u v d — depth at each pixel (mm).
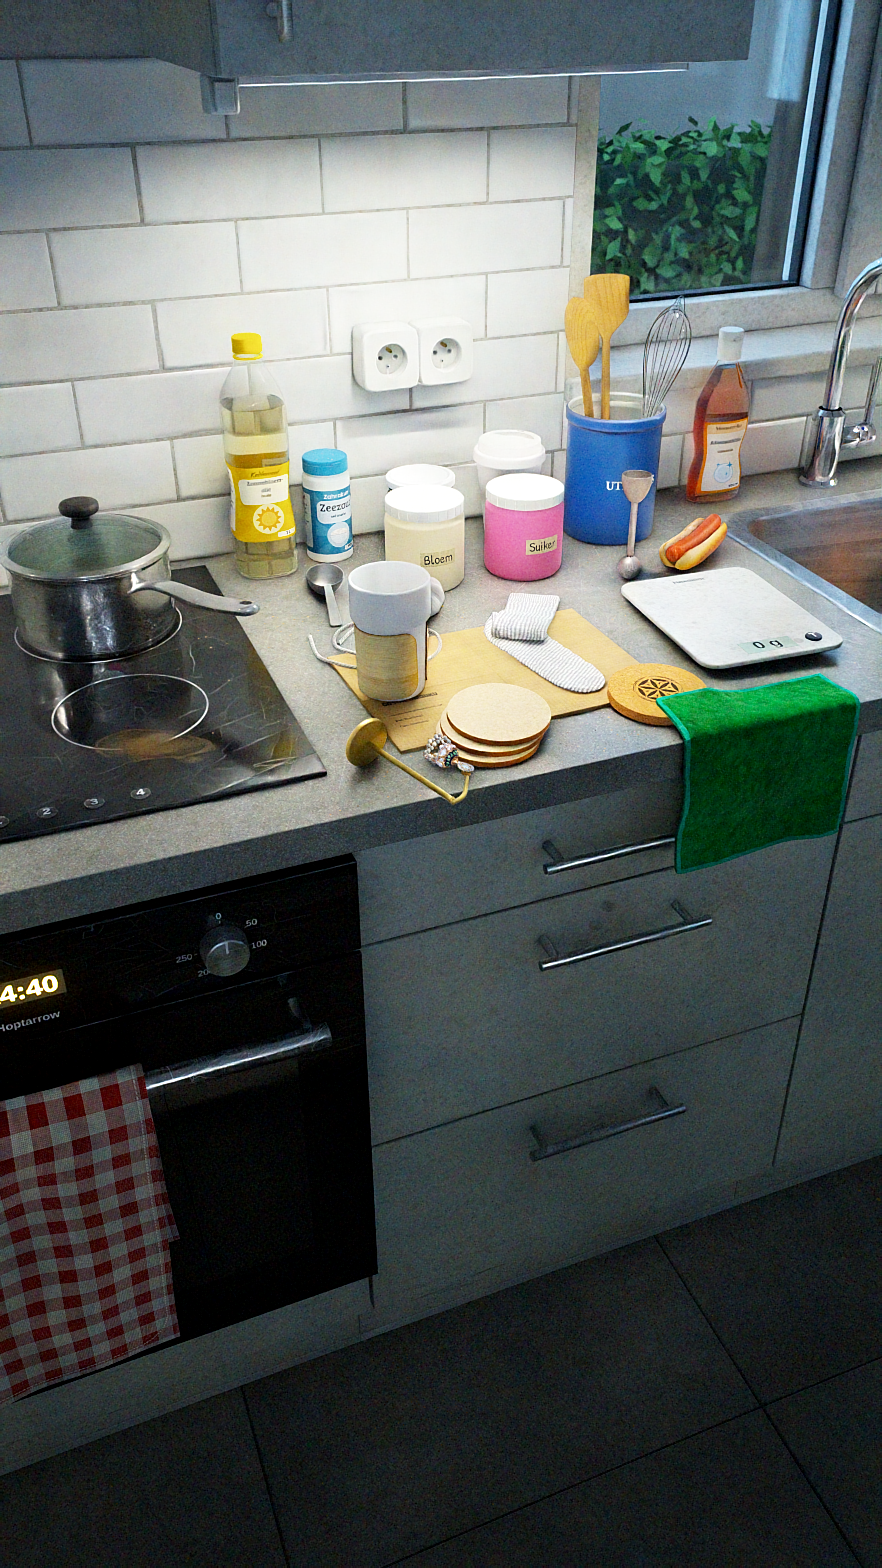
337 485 1501
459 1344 1653
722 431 1667
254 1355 1590
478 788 1122
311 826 1074
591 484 1559
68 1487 1504
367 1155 1315
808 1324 1677
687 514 1687
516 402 1617
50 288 1349
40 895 1008
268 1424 1565
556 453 1677
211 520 1545
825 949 1500
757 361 1707
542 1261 1726
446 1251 1522
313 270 1440
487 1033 1352
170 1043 1136
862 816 1401
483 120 1428
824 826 1307
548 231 1520
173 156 1329
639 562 1497
